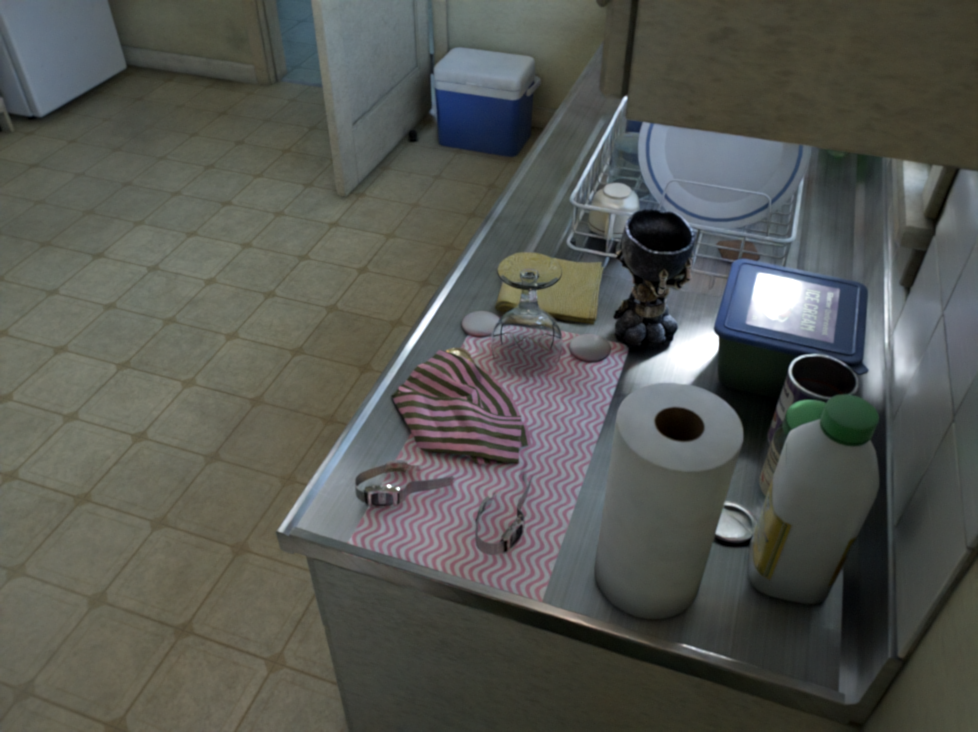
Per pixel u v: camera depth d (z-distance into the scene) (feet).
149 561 6.425
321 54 9.316
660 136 4.311
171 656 5.827
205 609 6.108
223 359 8.214
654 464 2.266
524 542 2.960
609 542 2.630
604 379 3.607
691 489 2.294
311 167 11.172
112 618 6.053
